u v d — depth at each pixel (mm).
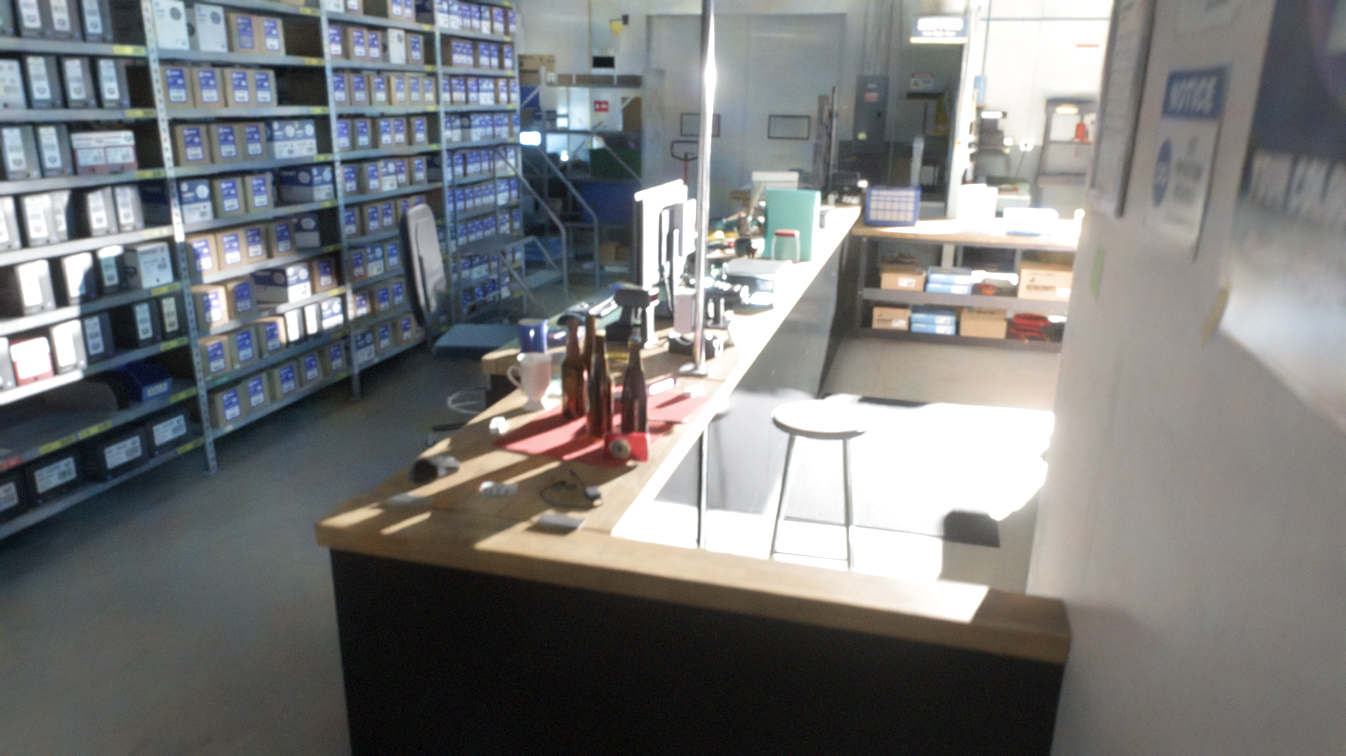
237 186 4182
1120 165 1233
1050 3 9996
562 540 1575
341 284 5079
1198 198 893
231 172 4432
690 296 2476
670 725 1562
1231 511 730
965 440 4762
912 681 1417
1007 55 10250
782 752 1517
